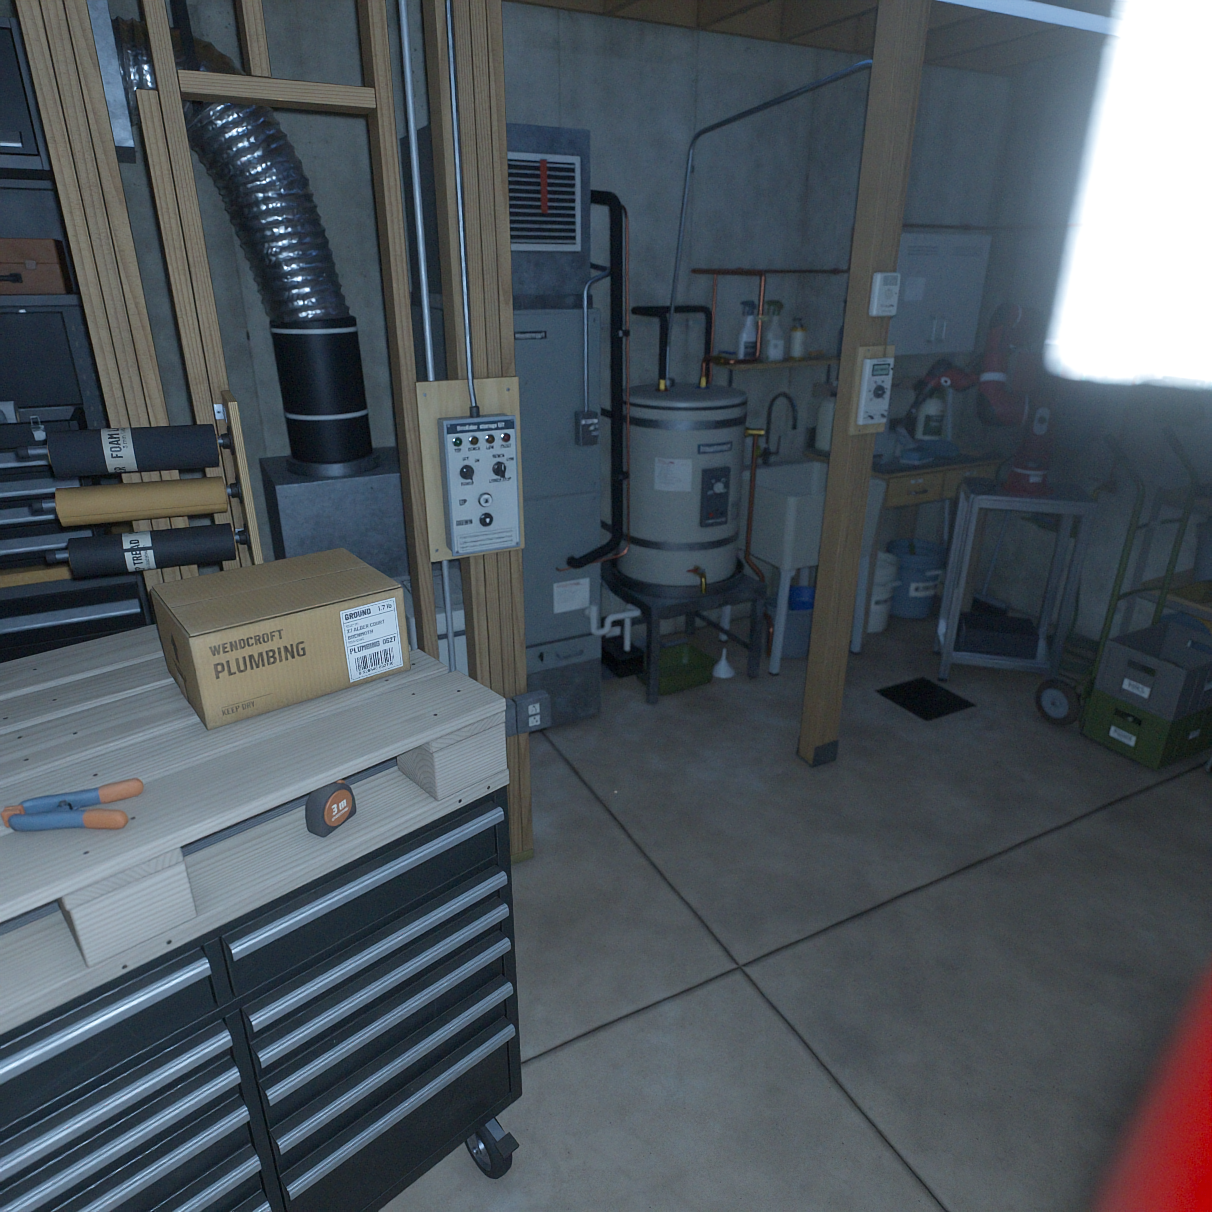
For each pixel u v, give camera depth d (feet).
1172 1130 0.584
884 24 7.458
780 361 12.638
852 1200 5.518
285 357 8.401
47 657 4.776
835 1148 5.842
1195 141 0.520
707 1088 6.263
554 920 7.858
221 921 3.563
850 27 11.598
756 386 13.093
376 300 10.078
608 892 8.212
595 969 7.314
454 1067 4.903
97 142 5.070
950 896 8.185
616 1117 6.046
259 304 9.515
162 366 9.281
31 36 4.774
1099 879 8.424
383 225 6.068
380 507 8.962
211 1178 3.961
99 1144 3.494
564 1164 5.728
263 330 9.624
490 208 6.262
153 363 5.599
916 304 12.900
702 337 12.342
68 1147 3.451
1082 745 10.783
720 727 11.155
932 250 12.679
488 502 6.710
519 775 8.229
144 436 5.333
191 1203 3.855
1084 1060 6.501
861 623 13.076
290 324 8.229
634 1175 5.662
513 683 7.814
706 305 12.190
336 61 9.060
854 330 8.413
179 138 5.249
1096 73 12.268
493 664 7.642
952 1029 6.758
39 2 4.749
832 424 13.345
